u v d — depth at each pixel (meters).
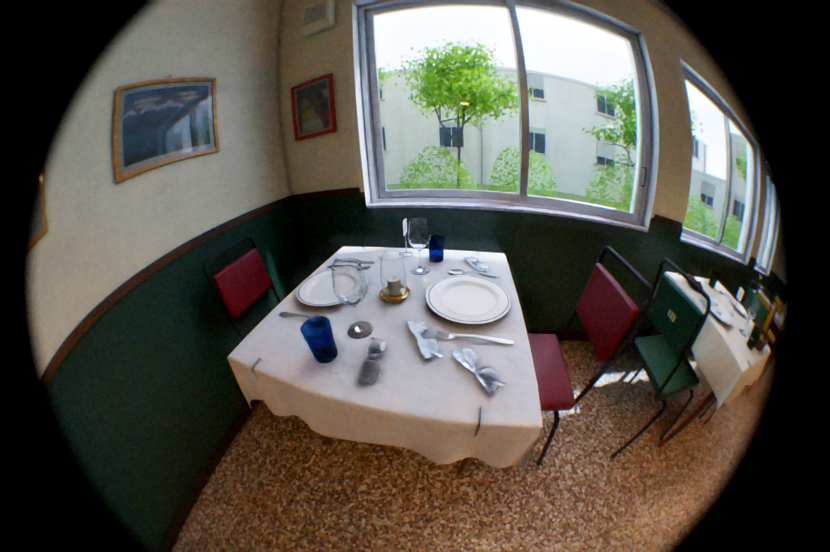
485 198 1.260
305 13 0.640
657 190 0.765
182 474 0.471
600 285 0.629
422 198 1.312
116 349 0.353
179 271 0.690
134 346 0.445
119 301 0.392
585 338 1.394
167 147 0.495
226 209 0.913
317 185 1.320
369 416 0.440
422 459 0.889
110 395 0.266
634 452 0.585
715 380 0.260
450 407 0.415
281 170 1.253
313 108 1.057
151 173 0.464
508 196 1.218
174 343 0.652
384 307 0.724
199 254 0.792
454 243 1.315
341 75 0.934
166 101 0.384
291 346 0.582
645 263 1.001
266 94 0.936
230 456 0.785
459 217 1.231
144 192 0.456
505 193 1.214
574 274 1.205
